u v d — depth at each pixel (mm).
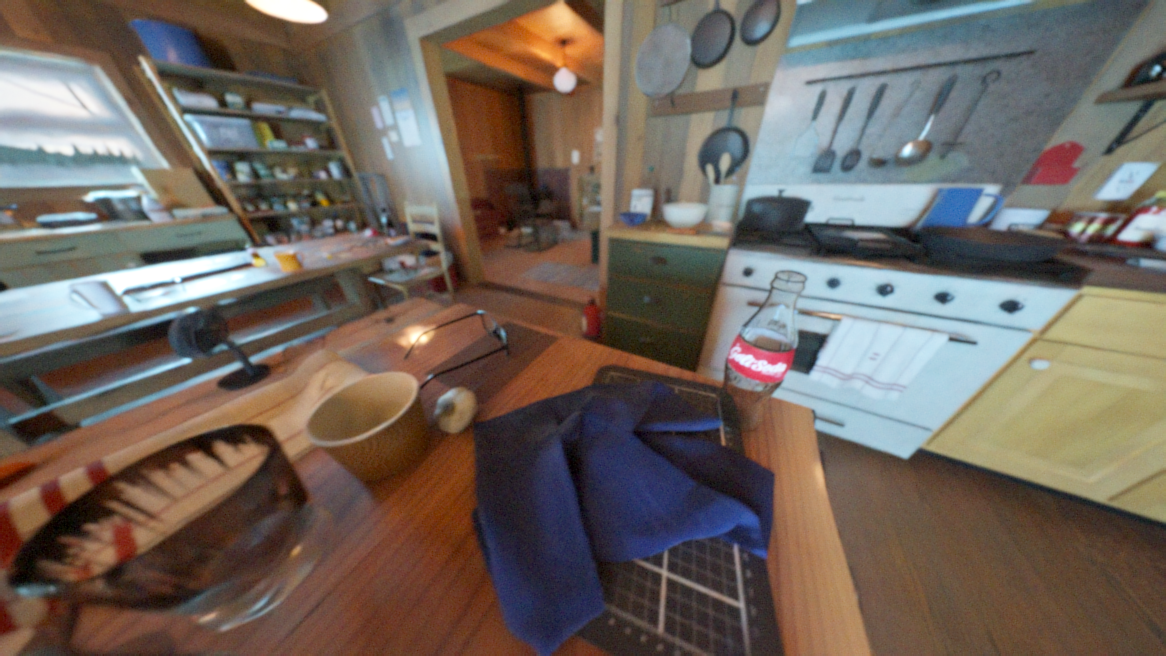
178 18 2336
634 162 1770
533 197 5485
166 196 2366
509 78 4452
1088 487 948
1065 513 1021
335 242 1953
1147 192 976
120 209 2176
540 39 3090
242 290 1209
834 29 1146
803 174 1395
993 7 959
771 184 1421
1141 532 964
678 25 1330
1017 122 1037
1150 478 872
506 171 5841
